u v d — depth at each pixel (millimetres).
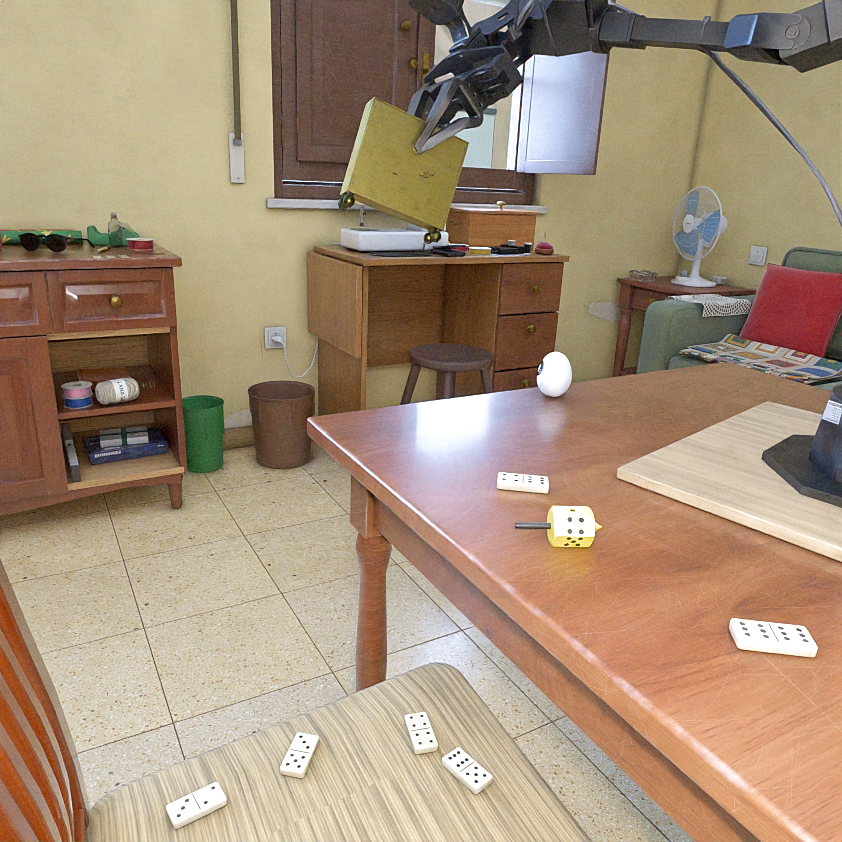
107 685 1408
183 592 1734
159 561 1865
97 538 1964
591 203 3151
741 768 340
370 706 736
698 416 875
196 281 2395
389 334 2792
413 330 2842
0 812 346
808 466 671
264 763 655
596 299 3352
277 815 600
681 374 1072
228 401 2589
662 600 478
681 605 473
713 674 406
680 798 434
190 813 589
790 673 410
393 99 2579
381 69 2517
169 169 2240
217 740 1286
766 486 643
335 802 615
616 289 3397
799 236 2980
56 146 2065
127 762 1227
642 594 484
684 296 2814
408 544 727
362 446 726
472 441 755
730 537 570
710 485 640
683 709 378
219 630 1597
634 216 3306
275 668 1483
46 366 1807
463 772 645
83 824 569
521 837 592
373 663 874
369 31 2452
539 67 2741
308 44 2363
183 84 2182
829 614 470
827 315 2521
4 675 436
